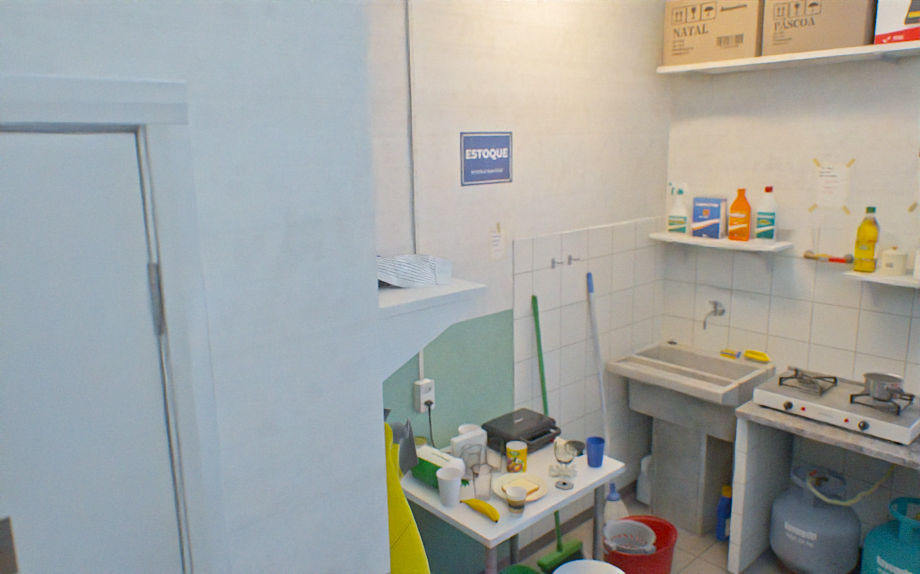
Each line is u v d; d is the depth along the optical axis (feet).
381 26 7.646
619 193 11.140
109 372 2.674
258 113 2.956
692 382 10.366
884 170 9.518
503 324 9.674
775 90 10.458
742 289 11.286
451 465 7.908
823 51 8.987
